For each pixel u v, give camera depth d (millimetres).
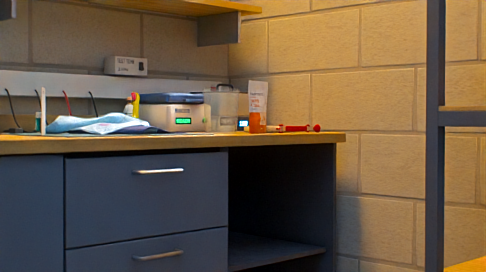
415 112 2287
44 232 1632
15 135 1885
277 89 2726
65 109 2381
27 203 1601
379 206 2390
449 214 2201
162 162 1875
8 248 1570
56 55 2354
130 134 1911
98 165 1734
